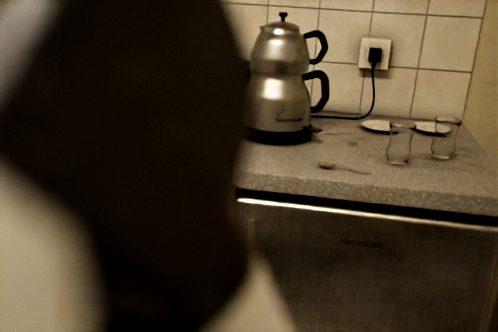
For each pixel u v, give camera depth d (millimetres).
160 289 149
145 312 162
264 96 1285
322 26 1570
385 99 1613
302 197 1189
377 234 1121
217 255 170
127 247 138
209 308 194
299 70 1278
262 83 1294
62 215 122
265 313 221
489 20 1504
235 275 204
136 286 144
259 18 1589
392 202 1093
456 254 1109
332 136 1403
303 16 1568
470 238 1093
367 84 1606
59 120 124
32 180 116
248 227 1163
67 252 88
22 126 116
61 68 126
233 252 204
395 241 1120
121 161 139
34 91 119
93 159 131
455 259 1113
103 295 155
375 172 1157
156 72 154
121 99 141
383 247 1129
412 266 1134
